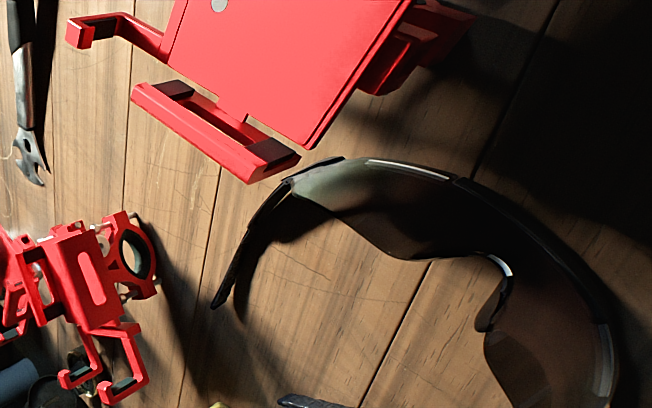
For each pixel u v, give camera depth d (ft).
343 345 0.763
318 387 0.830
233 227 0.892
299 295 0.808
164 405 1.292
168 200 1.030
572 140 0.473
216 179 0.894
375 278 0.686
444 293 0.613
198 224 0.971
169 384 1.240
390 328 0.688
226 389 1.047
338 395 0.799
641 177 0.441
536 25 0.472
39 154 1.465
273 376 0.914
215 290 0.985
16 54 1.305
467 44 0.522
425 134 0.581
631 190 0.449
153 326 1.225
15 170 1.704
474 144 0.542
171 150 0.977
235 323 0.962
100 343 1.519
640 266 0.458
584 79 0.454
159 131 0.991
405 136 0.600
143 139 1.043
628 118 0.438
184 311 1.095
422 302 0.640
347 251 0.711
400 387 0.701
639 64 0.423
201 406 1.146
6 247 1.370
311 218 0.747
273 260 0.834
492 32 0.501
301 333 0.828
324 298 0.768
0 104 1.649
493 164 0.532
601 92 0.447
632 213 0.452
